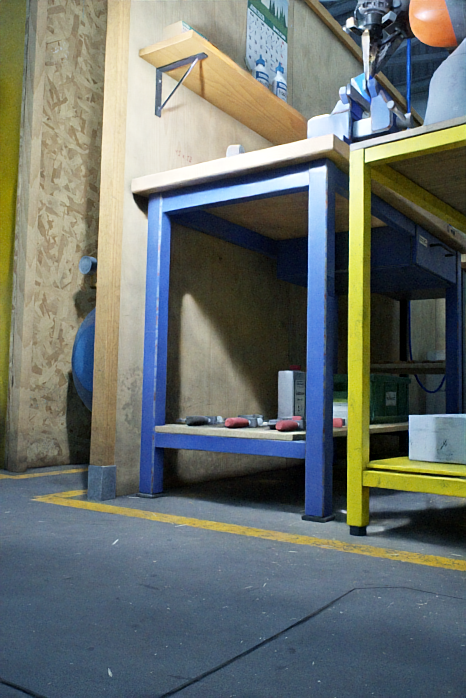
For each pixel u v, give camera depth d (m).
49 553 1.148
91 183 2.666
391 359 3.571
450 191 1.679
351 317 1.387
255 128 2.408
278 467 2.527
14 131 2.482
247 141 2.398
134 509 1.596
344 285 2.496
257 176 1.661
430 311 4.171
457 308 2.467
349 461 1.365
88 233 2.645
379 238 2.164
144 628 0.791
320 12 2.892
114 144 1.791
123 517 1.494
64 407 2.519
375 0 1.912
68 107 2.573
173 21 2.052
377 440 3.374
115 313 1.778
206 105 2.189
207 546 1.226
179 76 2.026
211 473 2.161
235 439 1.638
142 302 1.900
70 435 2.540
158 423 1.802
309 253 1.554
